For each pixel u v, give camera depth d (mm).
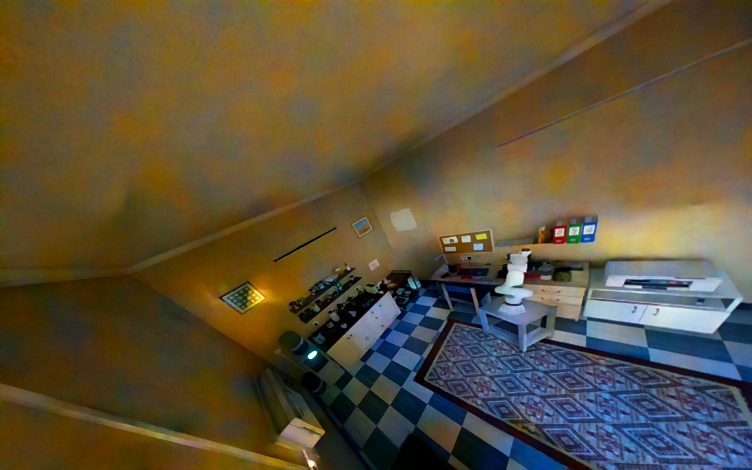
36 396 406
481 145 1721
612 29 1029
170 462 499
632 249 1618
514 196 1848
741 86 953
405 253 3446
